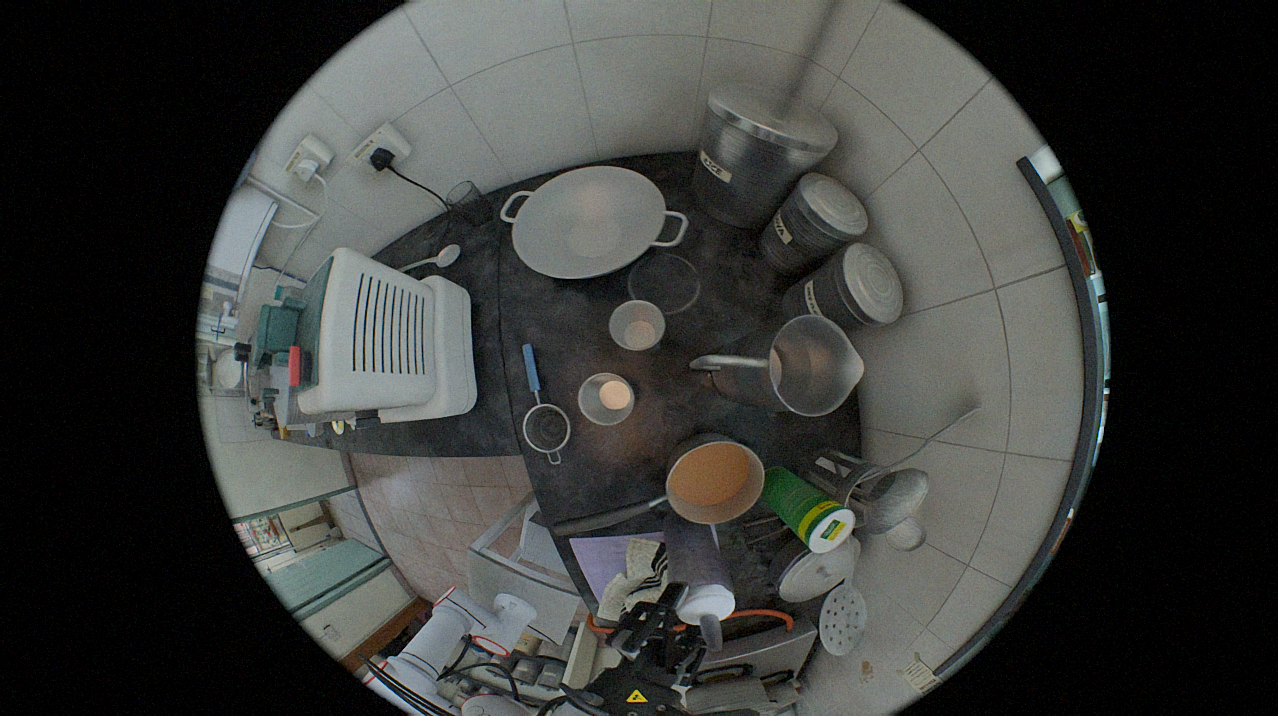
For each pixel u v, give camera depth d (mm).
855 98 139
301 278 253
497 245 410
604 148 396
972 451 132
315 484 618
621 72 209
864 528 327
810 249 304
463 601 315
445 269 407
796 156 216
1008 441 77
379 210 295
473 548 487
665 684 72
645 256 406
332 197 160
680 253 407
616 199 394
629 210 395
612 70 202
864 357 356
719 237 411
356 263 141
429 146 226
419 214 385
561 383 386
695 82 241
